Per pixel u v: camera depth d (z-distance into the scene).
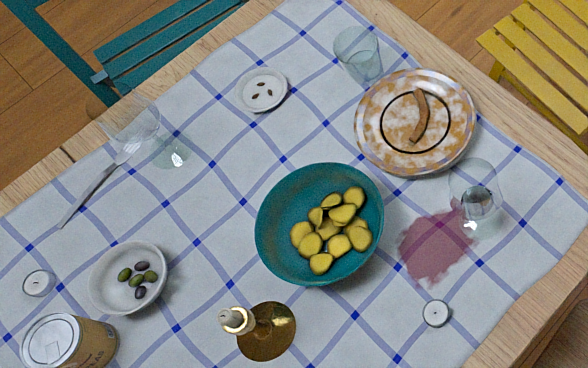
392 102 1.196
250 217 1.122
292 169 1.163
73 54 1.540
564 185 1.144
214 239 1.104
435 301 1.040
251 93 1.228
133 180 1.155
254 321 0.961
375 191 1.069
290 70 1.258
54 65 2.103
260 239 1.038
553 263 1.081
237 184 1.150
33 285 1.060
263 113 1.215
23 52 2.127
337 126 1.202
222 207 1.131
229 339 1.029
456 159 1.140
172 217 1.123
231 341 1.028
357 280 1.070
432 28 2.156
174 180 1.155
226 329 0.912
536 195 1.136
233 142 1.188
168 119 1.211
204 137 1.193
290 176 1.081
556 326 1.715
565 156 1.171
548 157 1.170
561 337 1.287
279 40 1.290
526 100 2.028
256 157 1.174
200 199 1.138
